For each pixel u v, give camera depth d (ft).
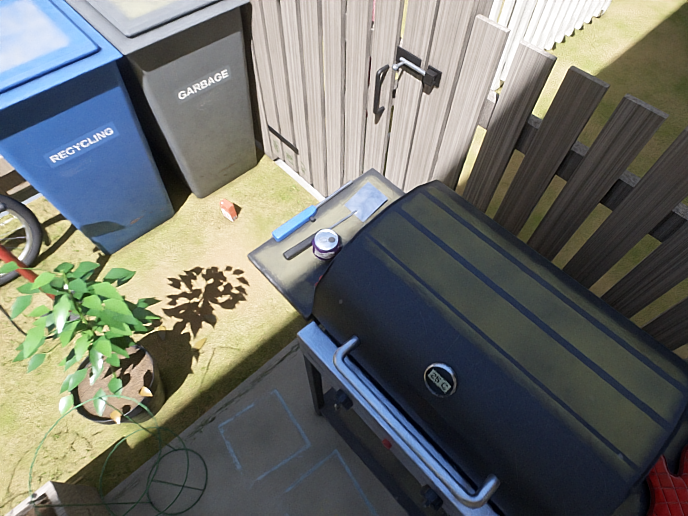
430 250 2.657
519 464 2.221
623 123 2.810
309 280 3.318
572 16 8.935
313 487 4.957
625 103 2.728
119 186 5.836
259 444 5.198
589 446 2.109
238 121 6.578
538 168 3.528
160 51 4.938
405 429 2.451
